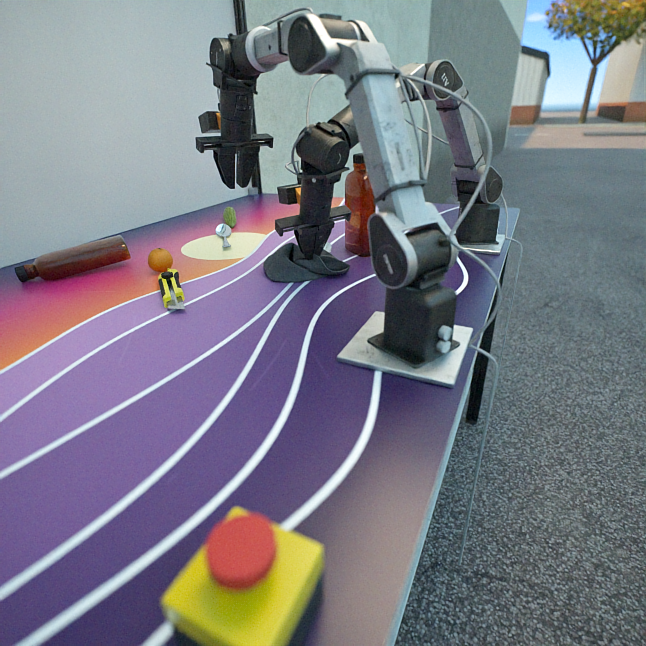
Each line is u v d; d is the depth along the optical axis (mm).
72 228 1058
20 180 932
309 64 493
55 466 391
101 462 393
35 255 989
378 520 329
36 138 946
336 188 2541
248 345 585
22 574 298
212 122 783
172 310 698
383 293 737
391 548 308
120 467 387
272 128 1841
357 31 509
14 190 924
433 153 4624
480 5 5518
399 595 278
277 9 1724
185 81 1297
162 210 1306
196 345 589
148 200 1251
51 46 940
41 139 956
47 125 962
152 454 401
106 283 823
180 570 298
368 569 294
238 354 564
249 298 735
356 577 289
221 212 1395
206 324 648
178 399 478
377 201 496
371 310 676
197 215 1363
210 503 348
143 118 1186
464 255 914
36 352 585
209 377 516
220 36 1395
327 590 282
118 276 857
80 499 356
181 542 317
